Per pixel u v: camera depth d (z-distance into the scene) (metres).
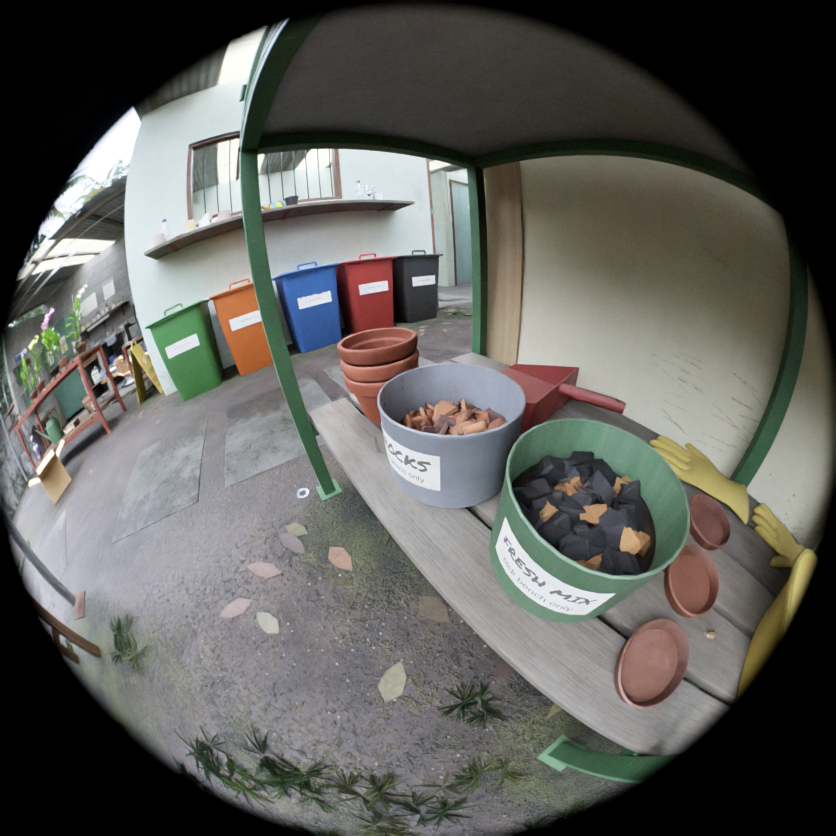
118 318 2.237
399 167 1.555
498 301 0.626
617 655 0.121
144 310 1.008
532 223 0.446
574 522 0.186
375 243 1.847
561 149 0.248
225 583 0.386
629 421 0.398
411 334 0.412
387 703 0.233
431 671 0.278
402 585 0.410
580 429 0.239
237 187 2.579
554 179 0.339
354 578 0.424
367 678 0.269
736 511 0.167
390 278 1.660
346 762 0.132
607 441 0.229
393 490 0.325
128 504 0.523
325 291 1.453
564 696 0.107
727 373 0.227
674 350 0.318
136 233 0.680
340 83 0.109
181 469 0.686
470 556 0.242
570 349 0.525
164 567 0.380
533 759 0.113
